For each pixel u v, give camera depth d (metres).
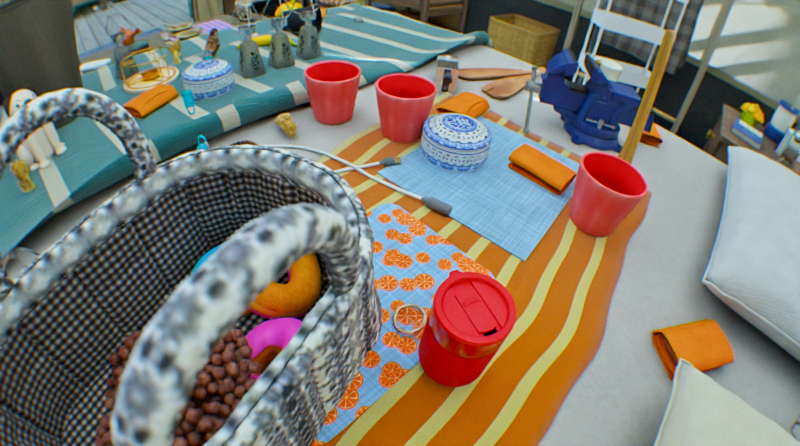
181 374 0.096
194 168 0.338
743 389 0.353
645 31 1.279
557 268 0.487
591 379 0.371
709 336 0.385
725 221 0.500
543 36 2.018
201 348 0.101
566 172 0.608
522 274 0.474
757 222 0.435
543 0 2.257
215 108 0.715
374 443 0.308
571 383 0.364
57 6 0.514
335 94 0.647
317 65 0.691
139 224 0.314
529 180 0.625
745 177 0.558
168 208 0.342
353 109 0.711
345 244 0.187
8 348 0.194
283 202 0.382
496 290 0.325
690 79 1.833
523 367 0.377
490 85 0.908
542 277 0.473
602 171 0.555
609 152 0.744
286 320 0.323
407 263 0.469
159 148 0.533
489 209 0.558
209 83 0.724
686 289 0.477
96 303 0.284
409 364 0.370
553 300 0.447
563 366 0.379
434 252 0.487
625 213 0.492
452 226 0.527
